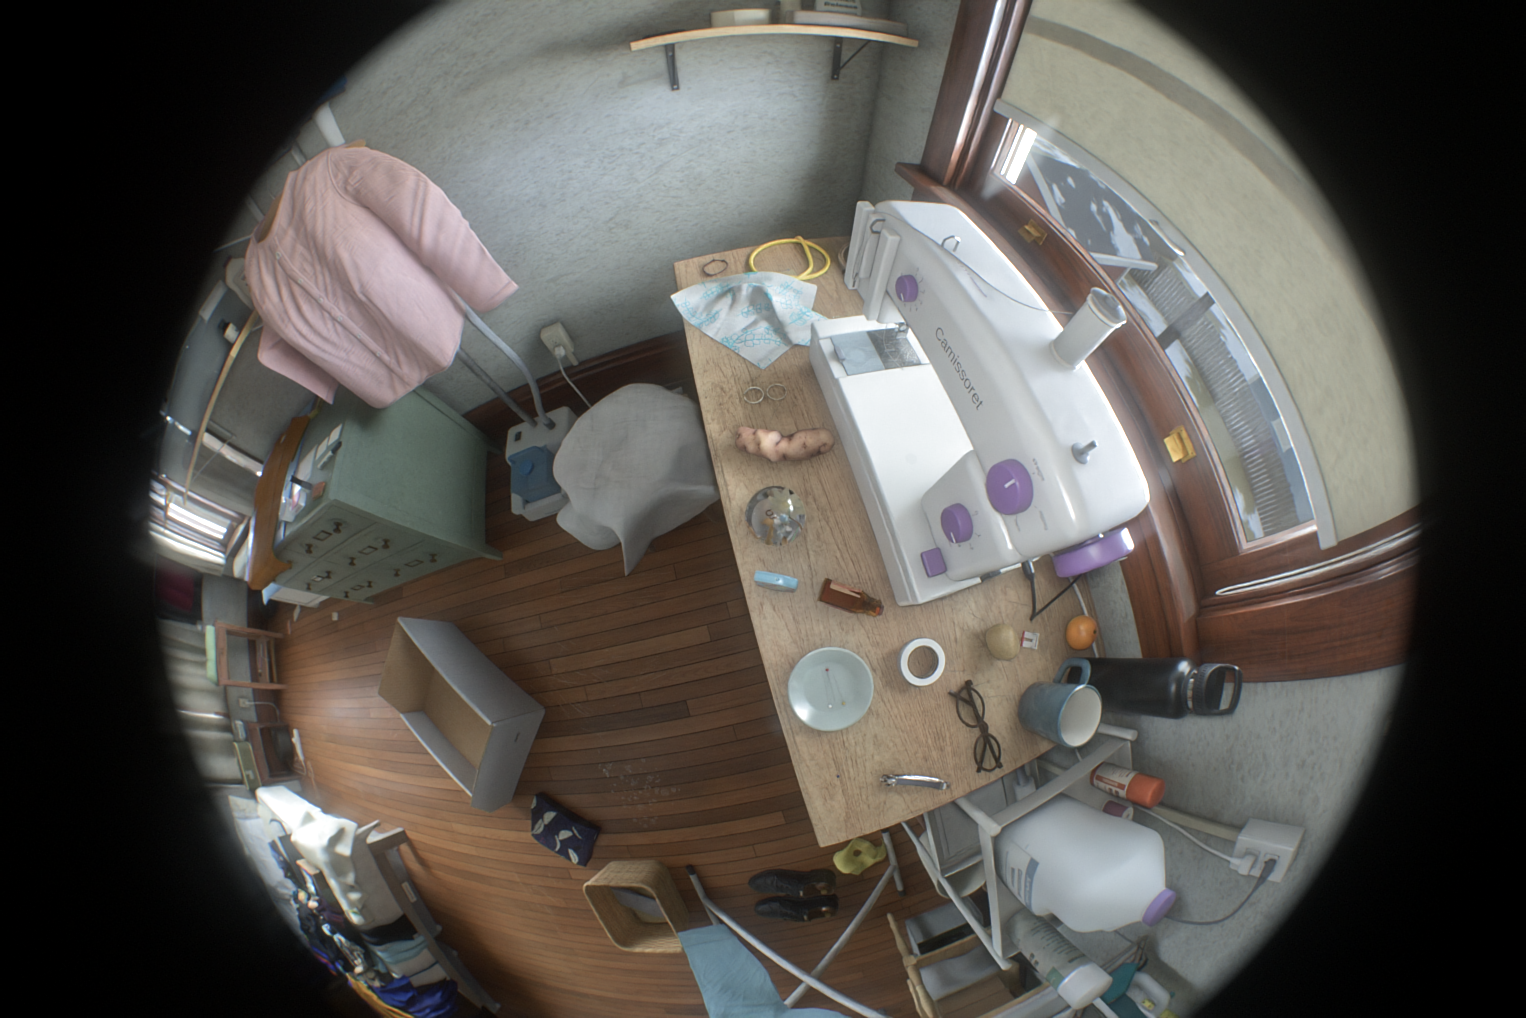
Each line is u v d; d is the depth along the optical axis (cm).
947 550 35.4
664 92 39.4
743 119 51.0
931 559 36.4
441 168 31.1
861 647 44.2
